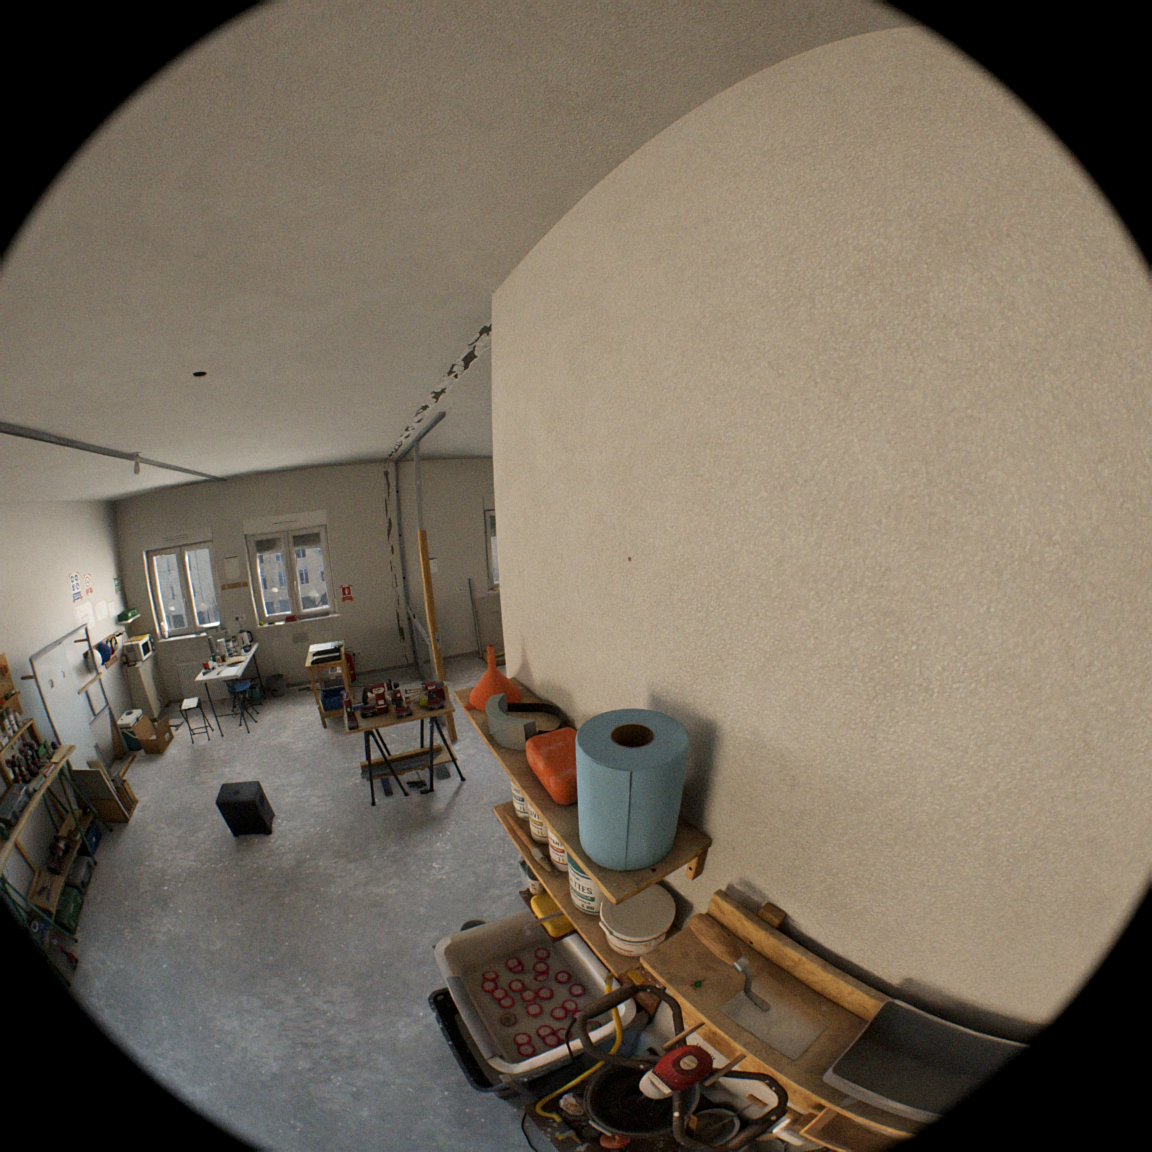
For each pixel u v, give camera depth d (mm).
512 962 1018
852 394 293
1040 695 158
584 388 671
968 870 183
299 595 4636
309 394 1620
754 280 347
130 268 278
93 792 1258
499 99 283
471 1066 649
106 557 2631
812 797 372
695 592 518
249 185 291
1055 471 138
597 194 528
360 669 5132
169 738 2781
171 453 1878
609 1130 298
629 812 449
